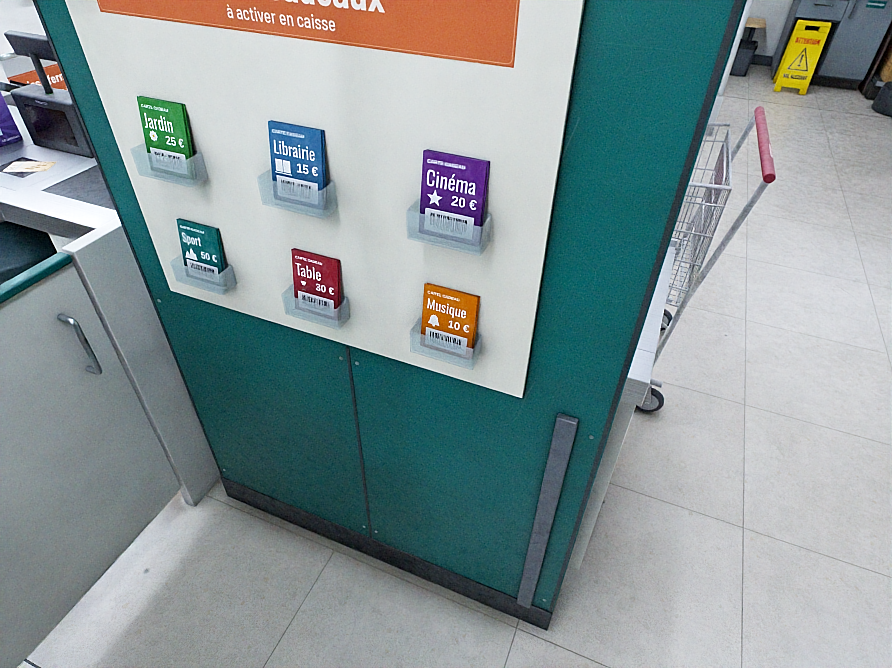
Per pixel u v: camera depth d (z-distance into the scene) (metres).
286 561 1.751
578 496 1.201
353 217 0.966
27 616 1.389
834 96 5.408
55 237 1.665
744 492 1.978
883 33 5.197
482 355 1.043
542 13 0.668
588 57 0.690
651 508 1.921
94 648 1.550
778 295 2.887
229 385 1.488
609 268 0.850
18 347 1.190
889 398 2.343
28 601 1.380
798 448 2.132
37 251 1.851
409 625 1.613
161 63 0.929
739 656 1.568
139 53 0.935
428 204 0.868
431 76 0.766
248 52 0.854
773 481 2.015
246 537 1.810
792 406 2.297
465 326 0.994
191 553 1.765
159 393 1.598
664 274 1.421
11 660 1.379
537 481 1.225
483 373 1.070
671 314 2.579
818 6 5.261
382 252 0.988
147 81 0.963
